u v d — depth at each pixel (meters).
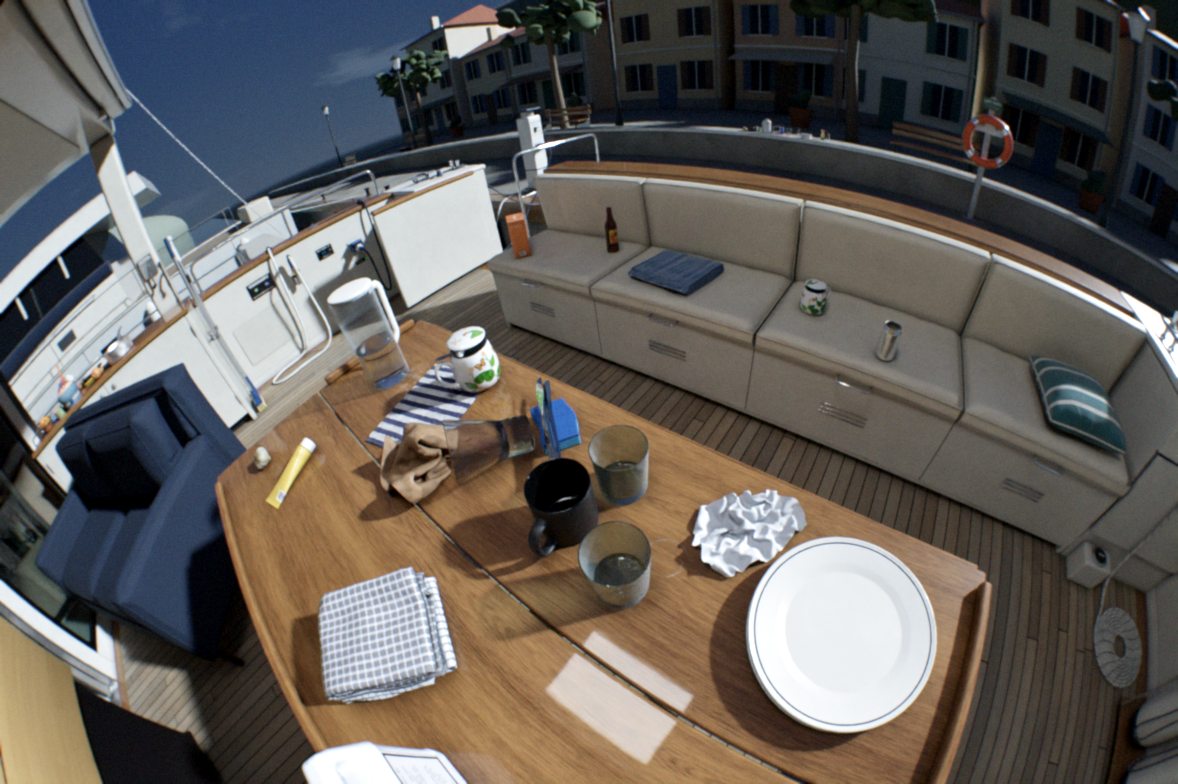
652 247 1.927
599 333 1.898
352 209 2.443
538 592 0.496
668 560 0.517
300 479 0.671
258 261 1.995
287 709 0.833
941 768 0.240
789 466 1.462
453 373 0.792
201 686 0.802
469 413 0.769
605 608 0.474
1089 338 0.842
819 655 0.381
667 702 0.380
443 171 2.930
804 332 1.298
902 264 1.244
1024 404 0.935
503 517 0.588
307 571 0.521
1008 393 0.983
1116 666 0.526
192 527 0.860
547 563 0.527
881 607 0.406
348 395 0.857
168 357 1.408
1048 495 0.895
